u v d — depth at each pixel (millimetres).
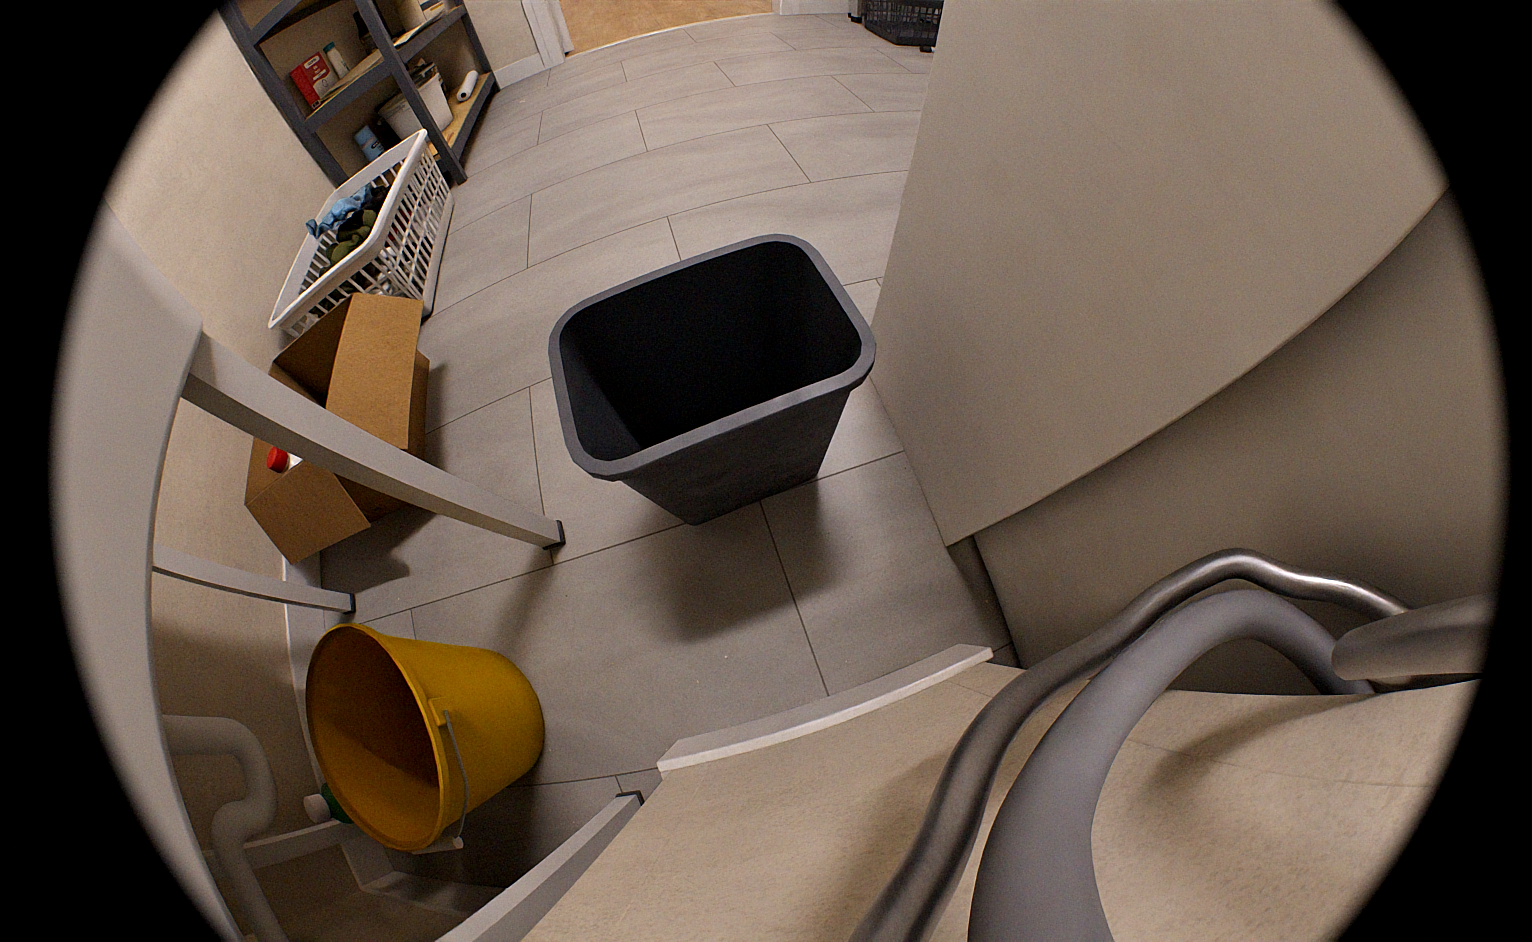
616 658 526
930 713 337
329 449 207
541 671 517
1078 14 102
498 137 991
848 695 475
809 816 218
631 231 766
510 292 731
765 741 405
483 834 424
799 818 218
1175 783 95
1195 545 202
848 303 329
